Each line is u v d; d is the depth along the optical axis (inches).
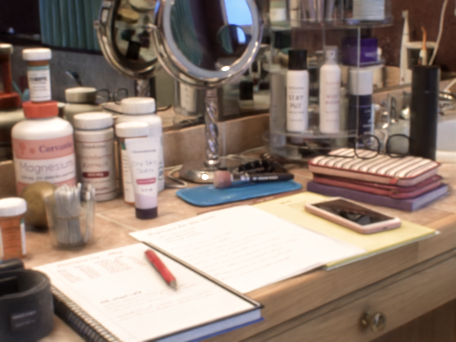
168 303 33.94
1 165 51.32
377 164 51.15
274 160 58.09
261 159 59.62
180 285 35.91
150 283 36.25
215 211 48.57
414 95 53.47
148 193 48.00
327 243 42.31
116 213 49.83
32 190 46.28
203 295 34.70
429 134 53.69
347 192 51.56
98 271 37.94
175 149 60.92
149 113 53.10
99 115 52.00
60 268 38.48
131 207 51.04
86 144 51.24
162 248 43.11
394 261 43.17
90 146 51.23
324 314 40.90
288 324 39.24
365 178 50.41
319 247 41.69
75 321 33.63
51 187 46.46
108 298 34.66
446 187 52.40
